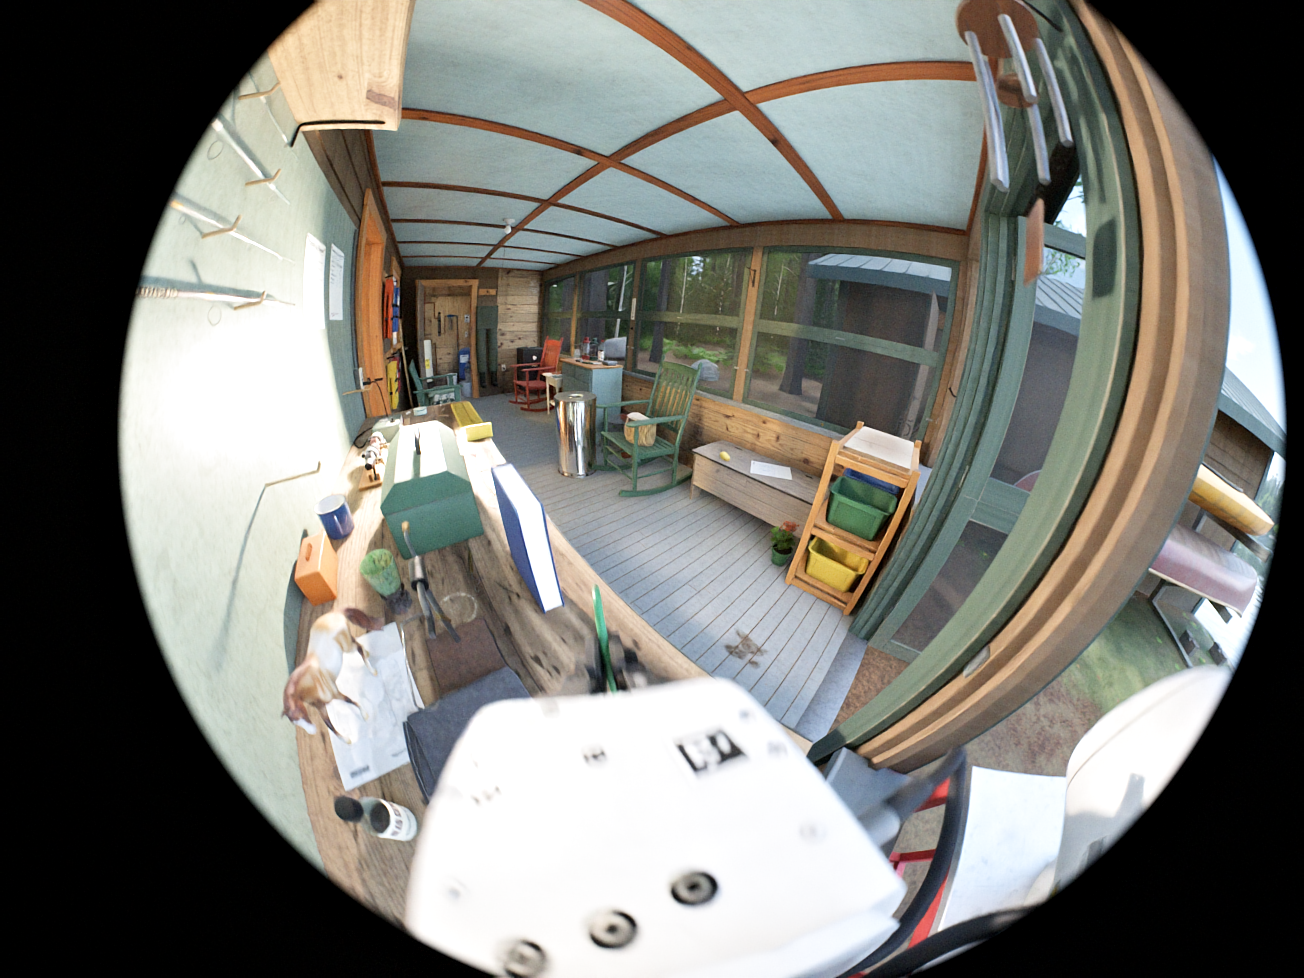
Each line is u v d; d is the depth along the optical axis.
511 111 0.626
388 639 0.246
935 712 0.199
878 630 1.143
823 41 0.328
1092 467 0.116
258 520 0.138
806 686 1.004
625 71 0.523
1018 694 0.134
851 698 0.920
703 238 2.333
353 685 0.150
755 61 0.462
